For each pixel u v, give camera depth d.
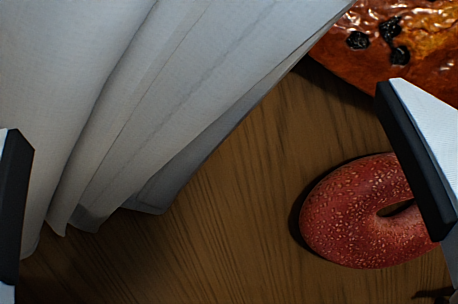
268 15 0.075
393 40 0.174
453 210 0.055
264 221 0.253
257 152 0.231
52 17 0.068
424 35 0.172
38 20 0.069
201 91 0.097
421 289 0.305
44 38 0.072
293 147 0.232
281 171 0.239
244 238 0.258
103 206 0.171
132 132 0.123
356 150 0.238
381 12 0.169
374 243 0.238
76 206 0.188
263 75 0.089
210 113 0.102
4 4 0.069
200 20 0.084
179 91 0.101
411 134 0.064
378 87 0.072
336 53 0.179
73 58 0.076
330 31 0.173
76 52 0.074
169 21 0.078
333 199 0.225
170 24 0.078
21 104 0.088
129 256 0.255
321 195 0.229
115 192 0.155
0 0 0.068
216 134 0.131
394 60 0.180
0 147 0.071
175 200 0.240
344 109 0.225
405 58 0.181
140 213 0.242
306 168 0.240
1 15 0.071
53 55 0.075
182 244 0.255
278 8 0.073
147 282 0.267
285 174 0.240
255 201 0.246
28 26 0.071
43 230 0.240
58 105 0.088
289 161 0.236
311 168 0.240
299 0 0.070
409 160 0.064
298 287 0.284
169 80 0.101
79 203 0.183
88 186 0.164
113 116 0.108
